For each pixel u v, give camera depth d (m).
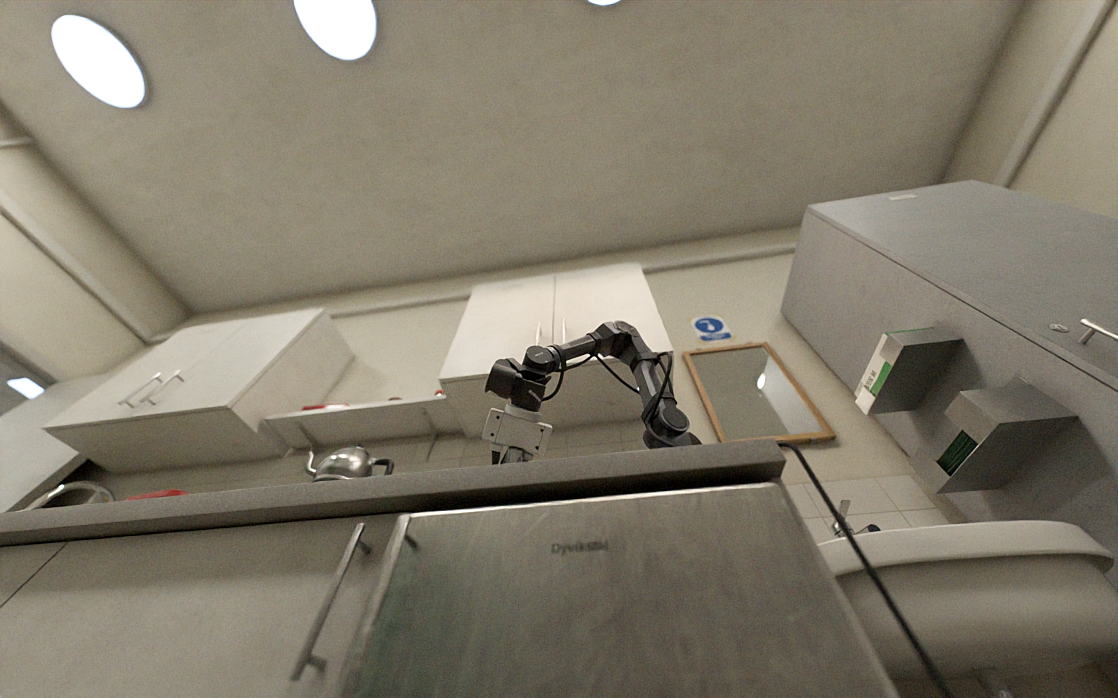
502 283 1.707
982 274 0.892
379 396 1.704
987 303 0.808
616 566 0.429
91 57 1.850
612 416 1.331
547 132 2.112
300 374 1.619
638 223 2.443
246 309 2.790
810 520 0.983
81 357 2.223
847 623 0.358
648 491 0.547
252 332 1.716
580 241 2.520
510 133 2.114
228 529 0.599
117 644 0.485
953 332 0.883
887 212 1.237
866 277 1.139
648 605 0.394
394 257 2.588
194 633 0.481
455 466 1.309
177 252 2.558
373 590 0.451
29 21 1.806
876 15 1.804
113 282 2.417
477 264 2.624
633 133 2.116
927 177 2.271
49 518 0.628
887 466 1.073
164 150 2.162
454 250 2.557
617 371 1.193
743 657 0.349
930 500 0.975
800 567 0.399
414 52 1.886
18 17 1.796
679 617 0.381
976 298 0.827
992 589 0.537
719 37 1.853
